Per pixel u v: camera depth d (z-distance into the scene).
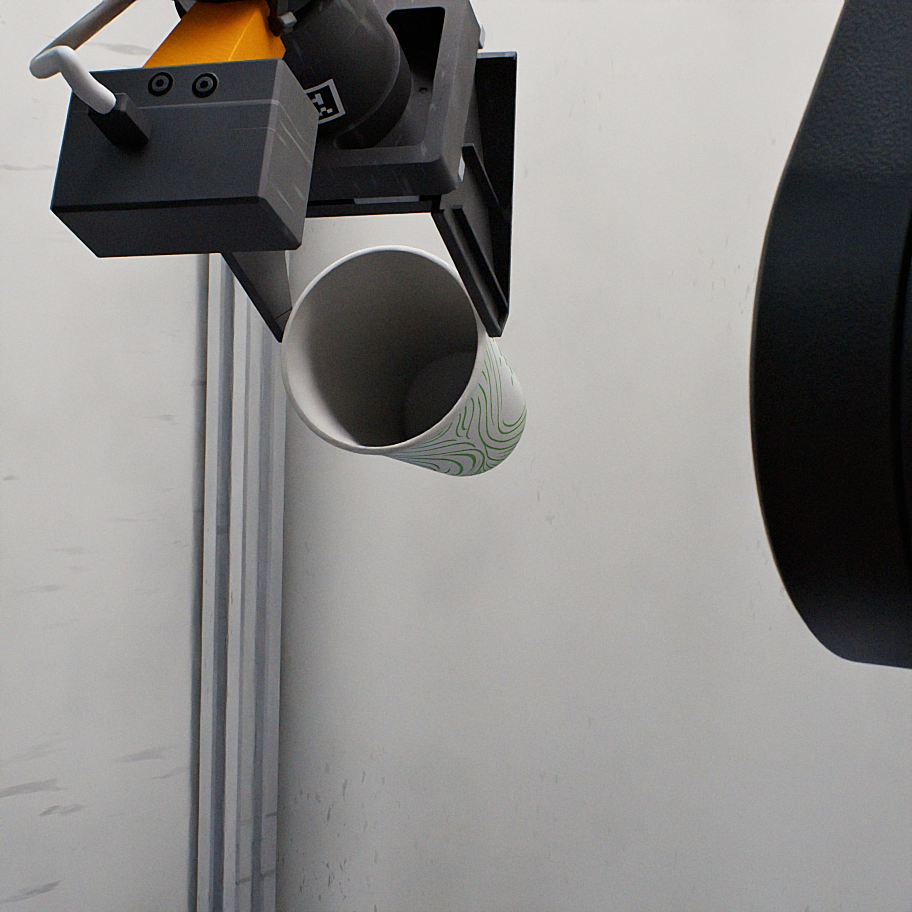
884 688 0.834
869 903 0.842
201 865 1.030
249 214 0.554
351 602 1.007
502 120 0.713
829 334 0.174
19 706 0.955
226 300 1.008
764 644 0.859
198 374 1.027
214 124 0.559
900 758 0.833
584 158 0.923
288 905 1.048
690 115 0.883
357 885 1.012
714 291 0.874
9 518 0.941
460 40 0.667
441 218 0.670
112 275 0.981
